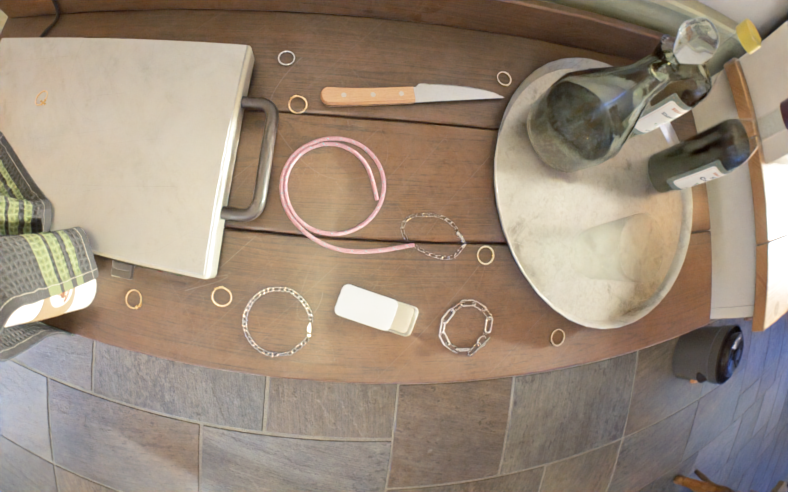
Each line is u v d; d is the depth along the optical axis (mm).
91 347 1014
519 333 339
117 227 331
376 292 358
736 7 325
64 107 373
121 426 921
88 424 909
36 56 398
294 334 343
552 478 832
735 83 387
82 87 382
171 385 988
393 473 892
